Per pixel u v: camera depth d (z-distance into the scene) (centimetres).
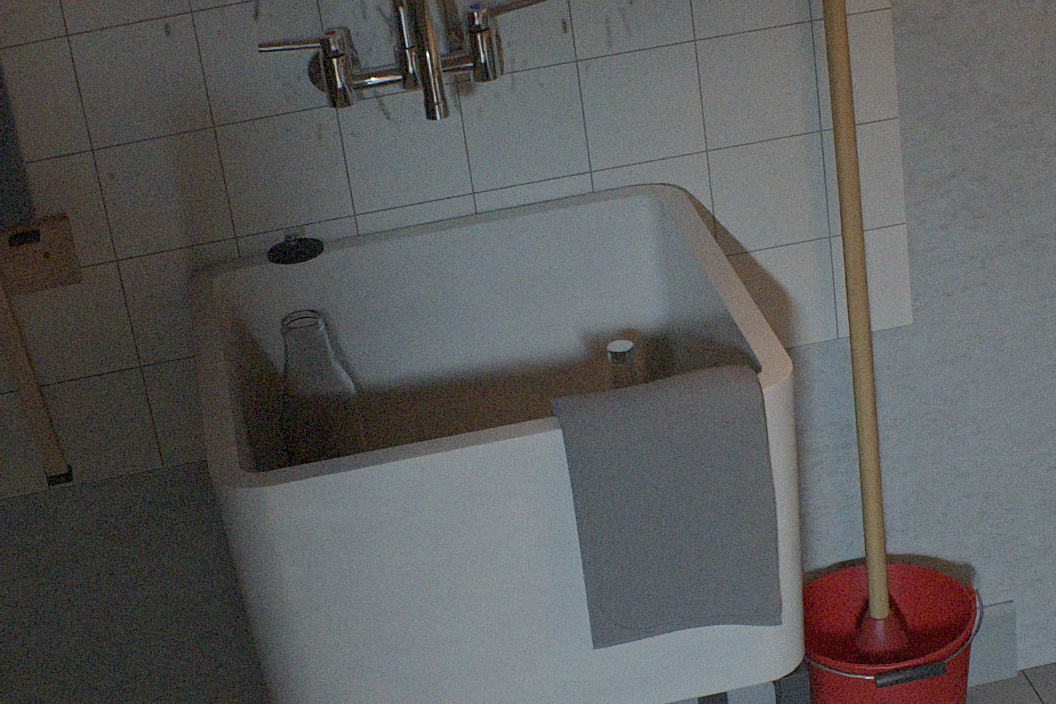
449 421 270.3
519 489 219.6
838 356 280.4
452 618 225.1
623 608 224.3
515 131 260.7
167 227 259.1
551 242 263.0
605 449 216.6
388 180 260.9
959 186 272.9
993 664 303.2
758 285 274.1
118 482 272.6
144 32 248.7
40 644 280.5
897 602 289.1
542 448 217.9
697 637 230.9
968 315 280.8
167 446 271.1
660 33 258.2
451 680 228.5
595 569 221.8
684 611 225.9
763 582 224.1
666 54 259.4
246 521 217.3
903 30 262.9
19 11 245.4
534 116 260.3
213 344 242.5
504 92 258.4
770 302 275.3
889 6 261.0
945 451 288.9
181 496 274.7
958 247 276.4
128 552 276.9
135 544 276.6
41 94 249.9
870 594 276.6
